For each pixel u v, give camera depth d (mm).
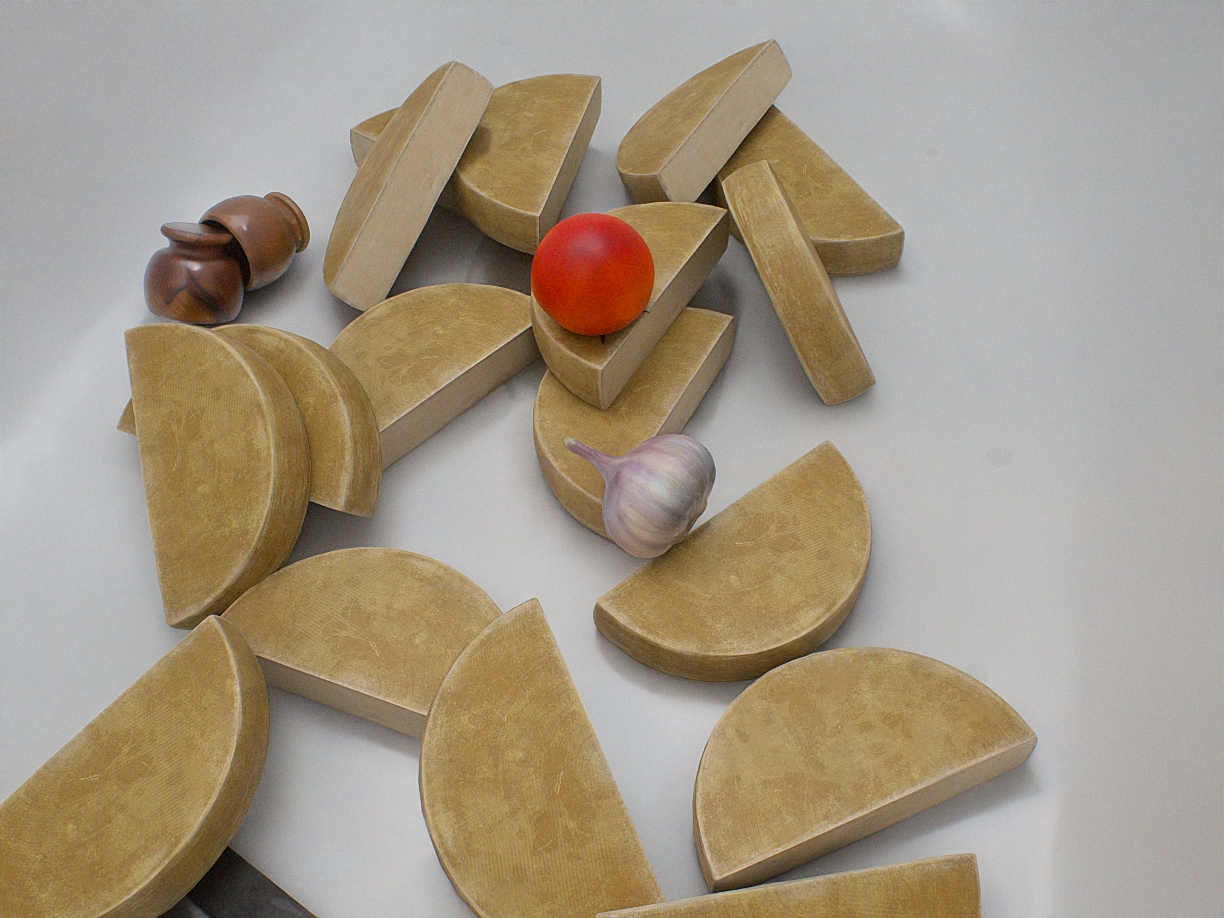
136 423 502
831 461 522
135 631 502
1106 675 460
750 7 778
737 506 507
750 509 506
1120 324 564
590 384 529
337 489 494
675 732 473
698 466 477
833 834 423
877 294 626
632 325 538
